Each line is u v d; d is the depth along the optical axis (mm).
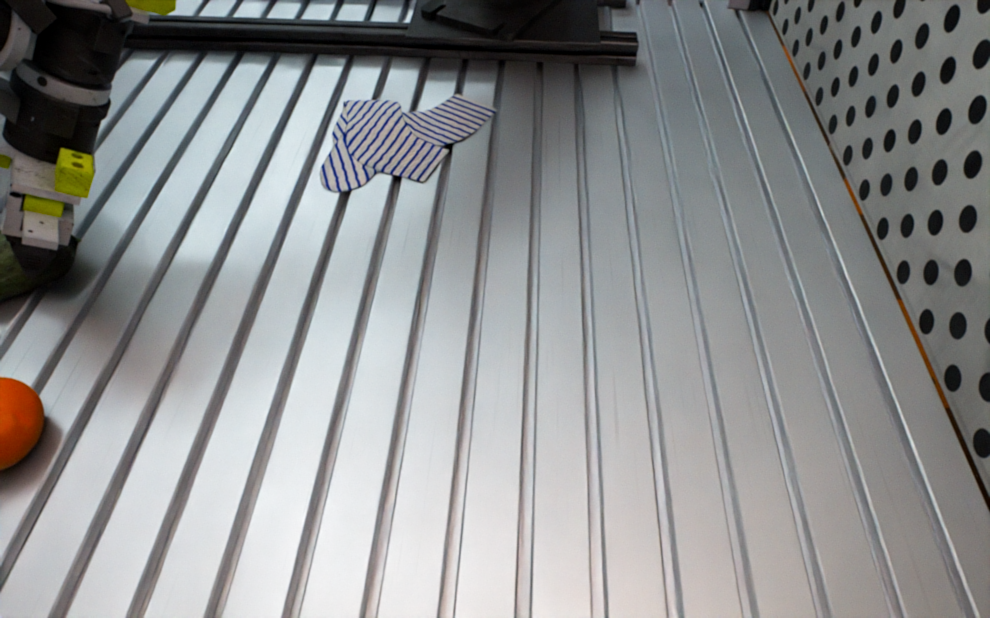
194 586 401
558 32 787
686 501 445
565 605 399
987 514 442
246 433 470
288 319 538
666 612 398
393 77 781
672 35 867
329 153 677
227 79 788
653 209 638
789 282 581
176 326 531
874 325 549
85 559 418
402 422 493
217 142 691
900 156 580
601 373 511
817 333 542
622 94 769
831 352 530
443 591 415
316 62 800
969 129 488
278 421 491
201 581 403
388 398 492
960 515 441
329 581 405
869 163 633
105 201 640
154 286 569
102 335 523
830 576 413
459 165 674
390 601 398
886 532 433
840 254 604
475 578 408
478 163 677
